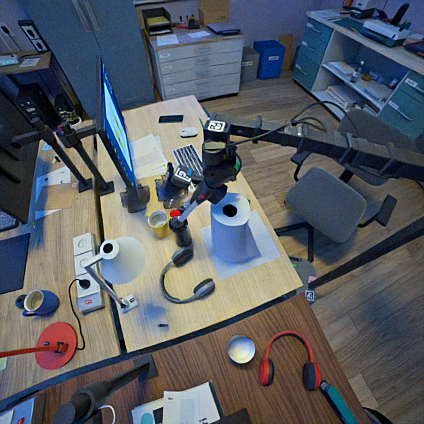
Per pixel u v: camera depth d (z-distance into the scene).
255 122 0.446
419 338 1.251
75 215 0.897
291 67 3.087
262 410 0.554
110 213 0.926
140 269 0.454
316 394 0.572
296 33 2.735
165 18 1.992
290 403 0.562
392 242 0.623
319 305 1.391
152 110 1.313
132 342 0.669
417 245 1.605
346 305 1.382
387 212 1.002
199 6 2.054
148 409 0.532
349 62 2.321
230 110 2.472
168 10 2.046
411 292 1.408
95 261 0.402
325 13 2.061
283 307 0.717
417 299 1.381
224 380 0.600
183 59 1.966
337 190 1.307
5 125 0.665
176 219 0.639
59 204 0.924
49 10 1.509
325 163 2.059
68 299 0.713
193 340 0.663
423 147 0.438
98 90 0.561
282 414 0.548
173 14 2.093
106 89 0.664
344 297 1.412
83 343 0.634
